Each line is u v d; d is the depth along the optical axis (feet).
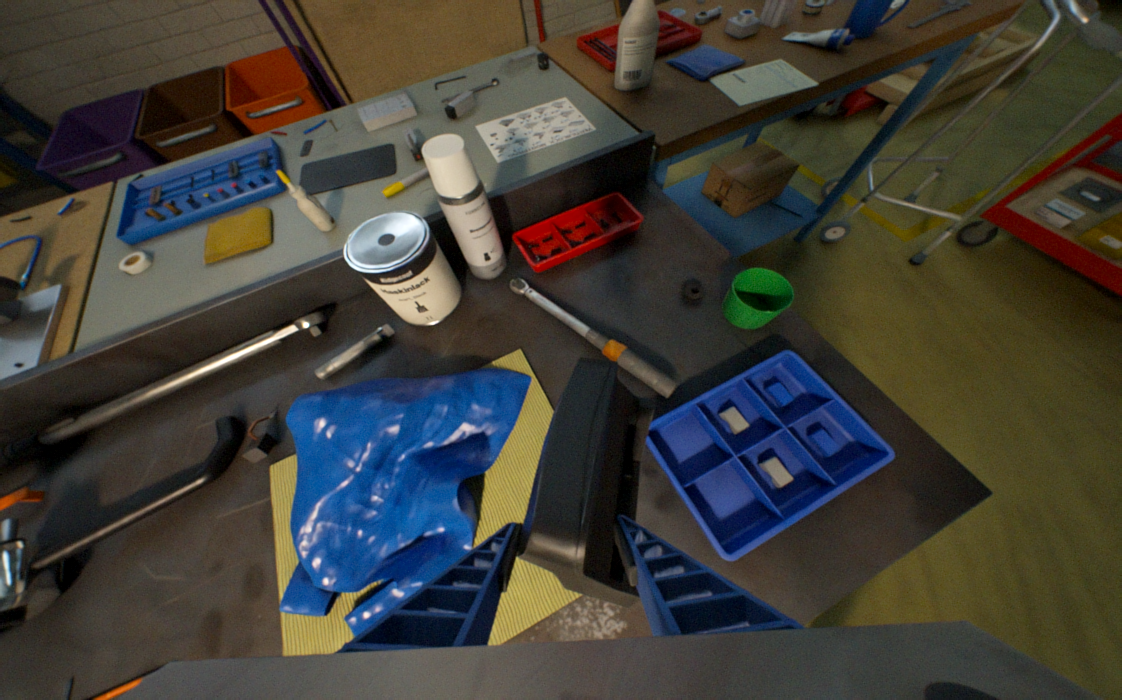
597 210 1.898
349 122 2.759
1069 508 3.465
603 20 7.830
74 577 1.230
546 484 0.305
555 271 1.736
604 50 2.889
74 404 1.541
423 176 2.292
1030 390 4.046
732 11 3.156
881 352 4.425
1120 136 3.560
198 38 5.429
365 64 5.914
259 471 1.362
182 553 1.239
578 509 0.285
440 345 1.578
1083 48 7.328
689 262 1.692
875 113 6.841
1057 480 3.589
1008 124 6.352
